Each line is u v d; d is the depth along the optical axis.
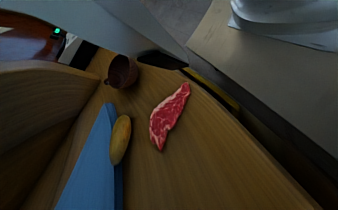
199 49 0.311
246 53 0.216
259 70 0.194
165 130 0.170
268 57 0.196
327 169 0.506
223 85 0.687
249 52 0.214
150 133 0.182
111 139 0.197
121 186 0.191
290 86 0.176
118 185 0.189
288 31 0.186
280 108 0.173
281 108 0.173
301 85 0.174
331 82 0.170
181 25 1.343
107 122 0.240
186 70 0.673
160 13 1.751
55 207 0.249
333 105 0.165
